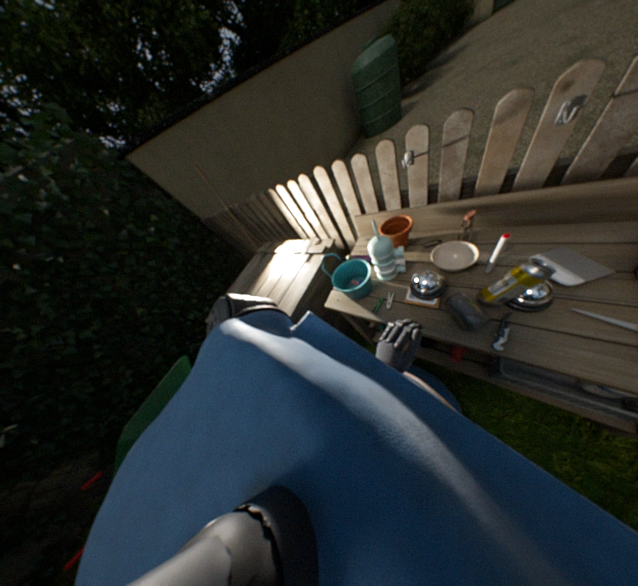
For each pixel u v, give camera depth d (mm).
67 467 1560
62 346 1424
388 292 620
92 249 1404
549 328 370
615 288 352
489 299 416
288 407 85
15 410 1252
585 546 67
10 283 1162
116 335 1590
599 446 650
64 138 1292
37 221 1212
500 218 527
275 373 101
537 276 330
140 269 1626
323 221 1070
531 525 72
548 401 644
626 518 547
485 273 497
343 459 64
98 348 1595
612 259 378
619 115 337
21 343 1217
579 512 72
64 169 1294
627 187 355
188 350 2159
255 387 101
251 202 1227
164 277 1920
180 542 69
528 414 784
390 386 129
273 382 98
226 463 81
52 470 1489
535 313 395
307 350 149
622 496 572
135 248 1649
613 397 550
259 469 73
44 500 1475
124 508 90
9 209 1059
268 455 75
